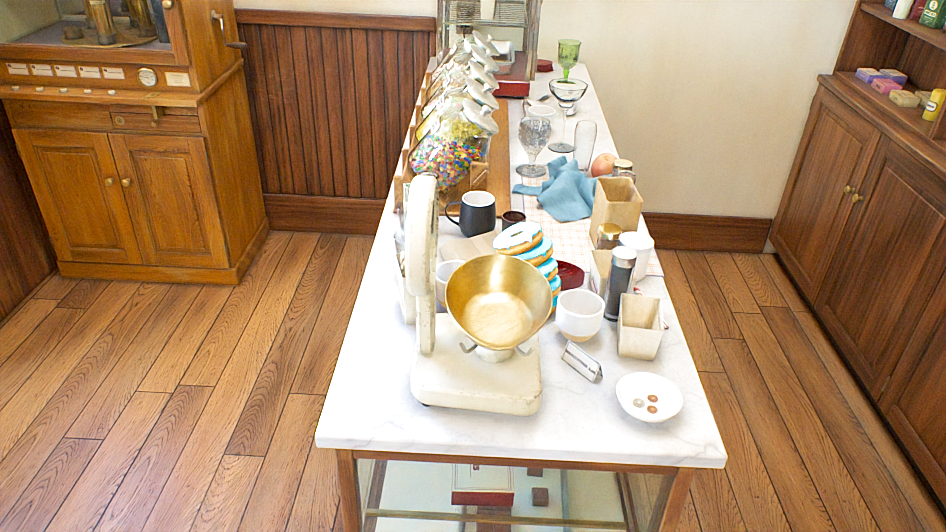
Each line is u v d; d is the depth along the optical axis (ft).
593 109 7.665
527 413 3.545
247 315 8.992
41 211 8.937
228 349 8.403
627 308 4.230
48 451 6.967
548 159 6.452
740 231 10.550
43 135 8.331
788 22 8.863
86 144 8.377
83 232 9.103
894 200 7.401
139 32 8.342
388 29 9.040
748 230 10.535
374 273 4.711
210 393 7.750
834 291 8.590
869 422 7.719
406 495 4.858
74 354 8.229
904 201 7.225
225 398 7.691
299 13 8.963
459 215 5.107
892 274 7.372
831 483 6.965
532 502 4.776
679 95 9.455
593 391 3.789
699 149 9.887
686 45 9.074
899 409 7.151
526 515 4.733
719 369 8.402
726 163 9.993
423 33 9.105
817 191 9.112
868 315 7.786
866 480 7.013
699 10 8.822
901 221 7.260
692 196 10.312
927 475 6.645
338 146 10.061
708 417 3.650
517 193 5.825
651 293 4.621
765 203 10.331
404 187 4.770
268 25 9.124
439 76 7.189
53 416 7.373
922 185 6.934
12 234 8.819
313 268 9.994
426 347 3.726
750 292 9.855
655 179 10.179
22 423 7.274
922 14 7.642
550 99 7.900
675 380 3.889
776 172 10.042
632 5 8.819
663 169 10.084
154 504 6.475
